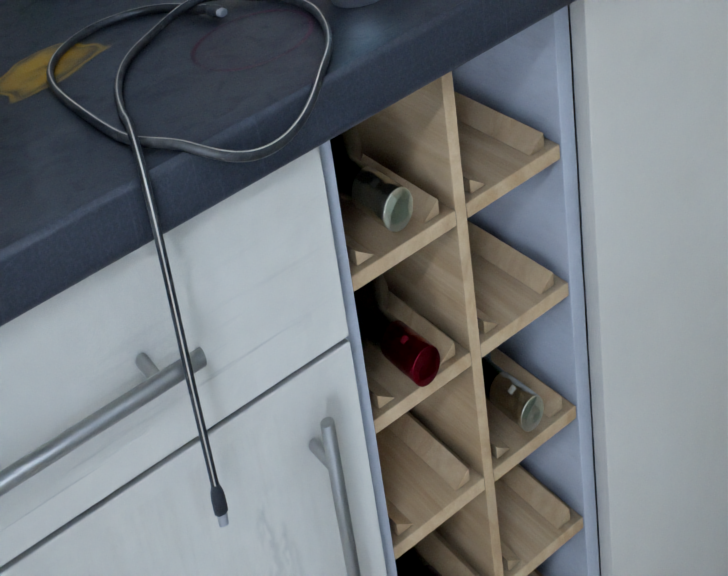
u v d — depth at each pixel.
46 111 0.842
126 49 0.910
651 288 1.107
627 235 1.062
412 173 0.996
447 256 0.992
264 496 0.889
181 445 0.828
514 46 1.016
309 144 0.796
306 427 0.894
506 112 1.061
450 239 0.977
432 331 1.030
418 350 0.938
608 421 1.126
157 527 0.836
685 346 1.168
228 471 0.860
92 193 0.720
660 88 1.031
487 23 0.861
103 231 0.721
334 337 0.885
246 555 0.895
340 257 0.892
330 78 0.792
